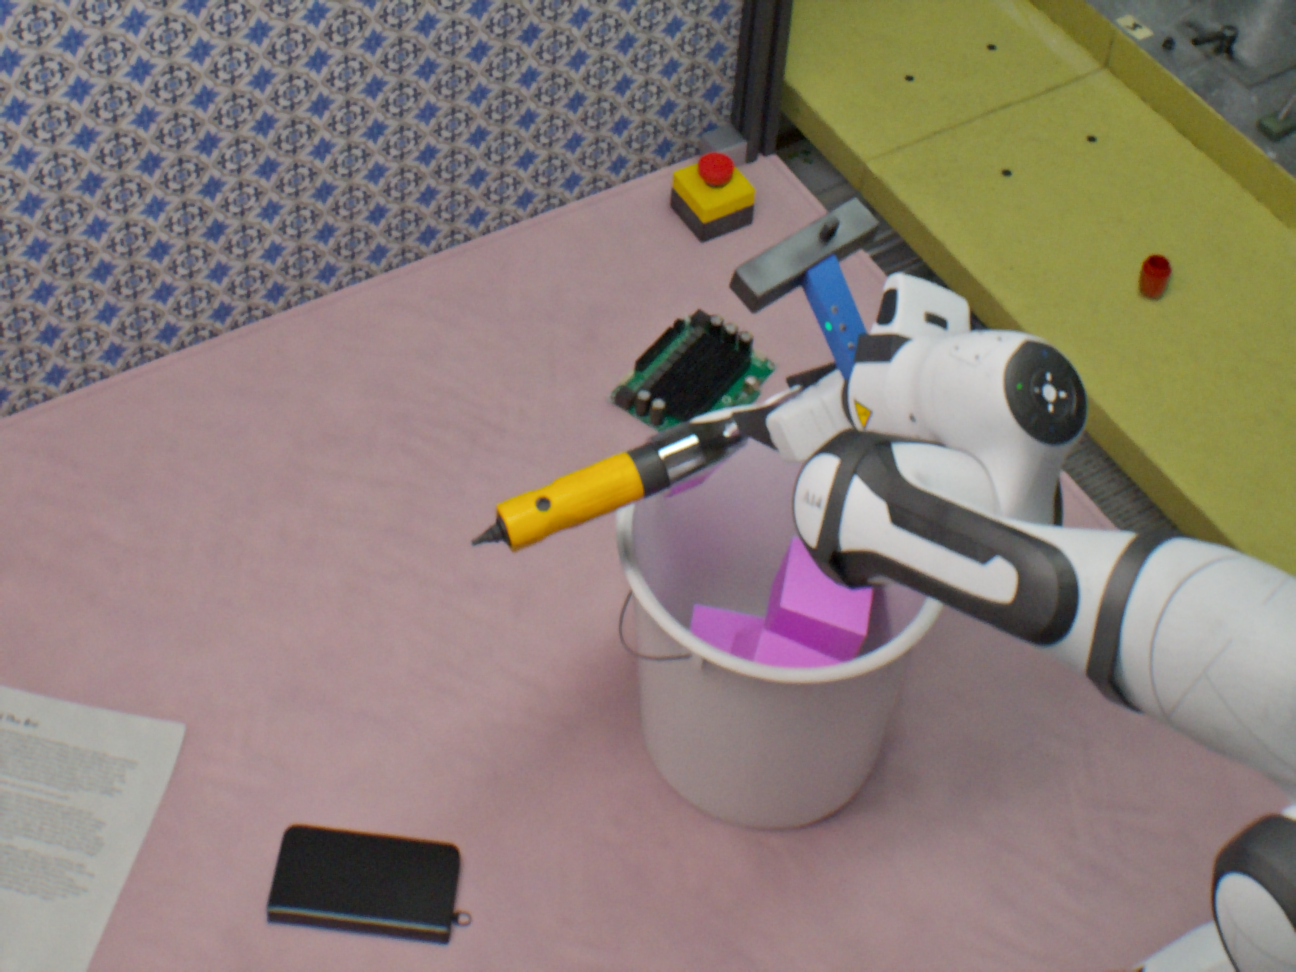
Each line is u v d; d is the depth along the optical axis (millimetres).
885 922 2000
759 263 1739
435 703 2147
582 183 2635
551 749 2114
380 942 1975
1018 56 2786
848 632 2046
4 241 2251
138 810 2062
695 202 2581
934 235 2556
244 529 2290
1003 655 2202
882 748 2124
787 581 2067
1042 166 2641
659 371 2438
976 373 1597
